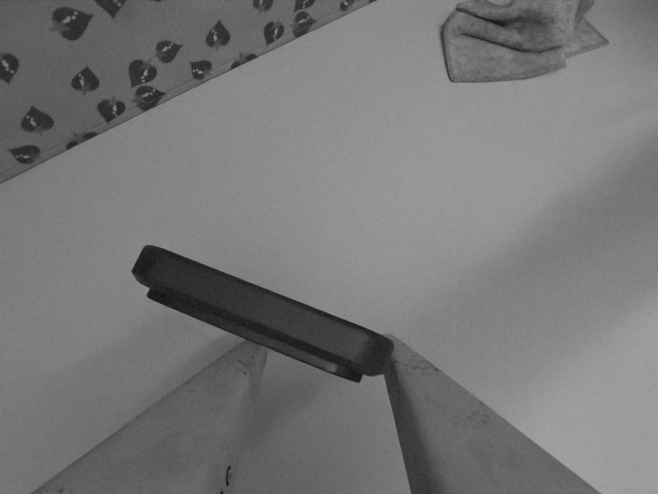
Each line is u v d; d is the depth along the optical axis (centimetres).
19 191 38.7
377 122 41.2
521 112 41.4
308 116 41.7
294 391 30.7
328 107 42.1
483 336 32.1
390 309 33.2
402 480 28.1
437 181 38.1
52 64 34.0
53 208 37.8
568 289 33.5
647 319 32.3
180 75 41.8
